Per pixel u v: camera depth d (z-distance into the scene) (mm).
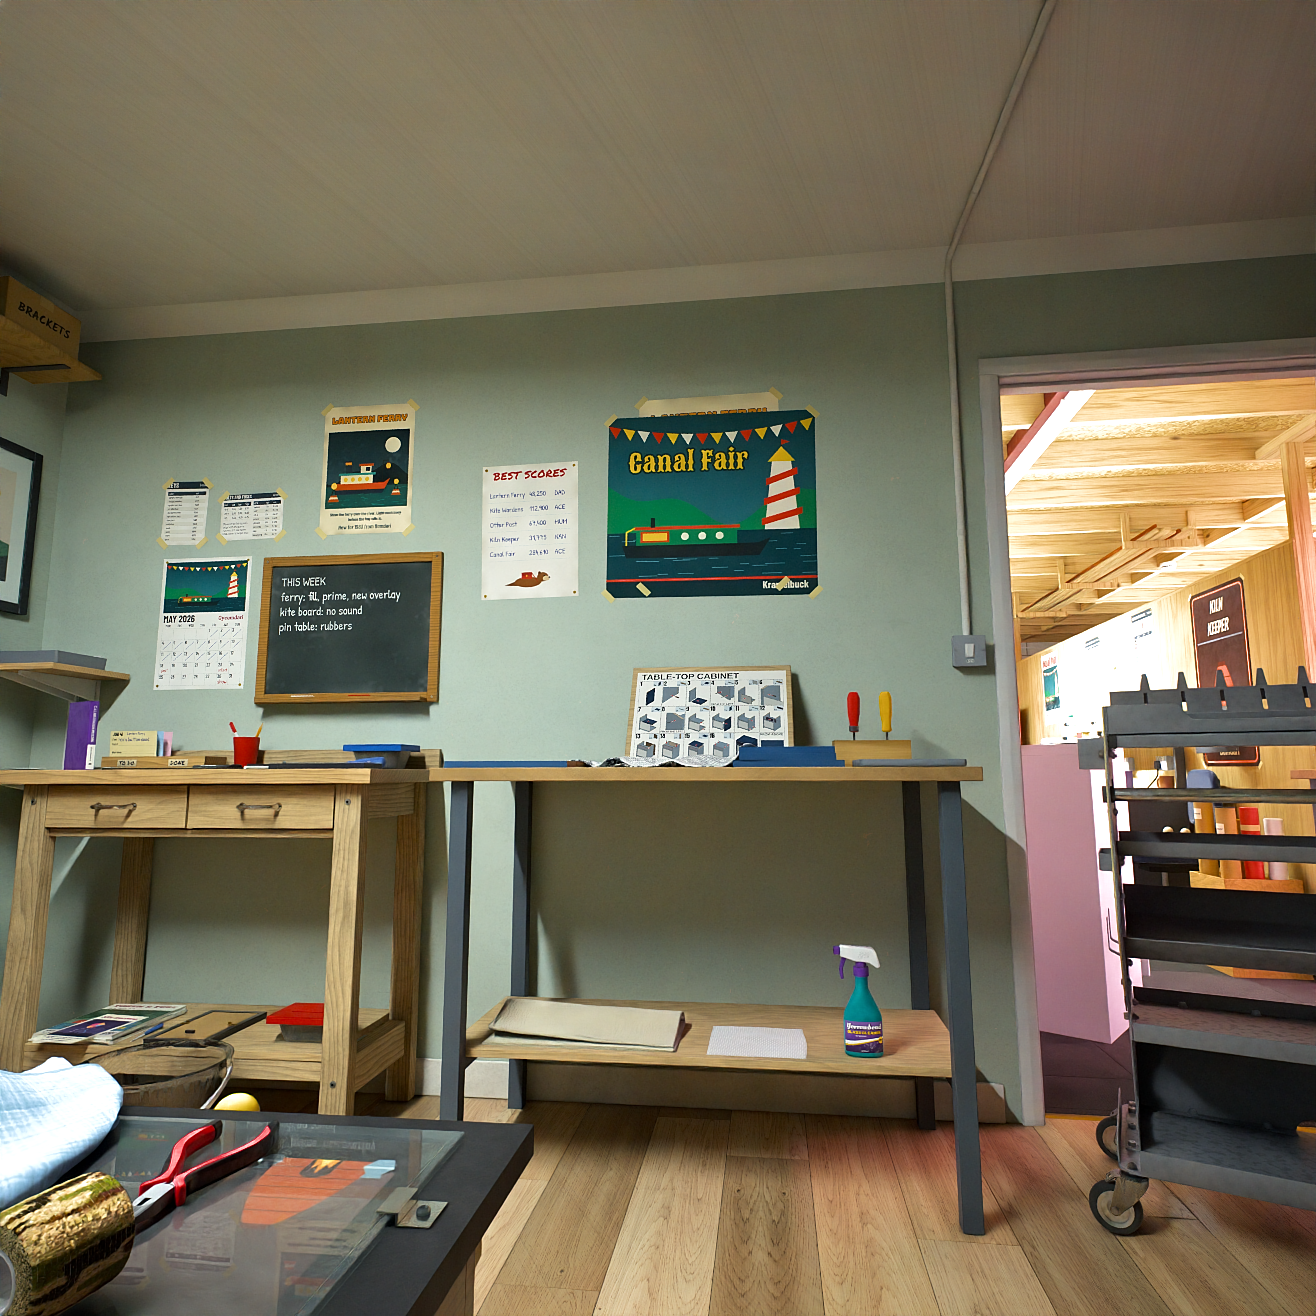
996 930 2262
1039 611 7559
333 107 1960
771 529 2491
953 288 2523
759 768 1809
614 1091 2315
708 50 1806
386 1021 2384
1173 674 5034
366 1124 604
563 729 2487
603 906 2401
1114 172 2176
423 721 2545
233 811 2134
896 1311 1427
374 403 2714
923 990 2193
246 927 2525
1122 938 1723
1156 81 1894
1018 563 6543
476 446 2648
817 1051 1854
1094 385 2491
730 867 2372
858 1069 1771
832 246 2471
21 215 2342
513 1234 1664
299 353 2773
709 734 2285
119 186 2225
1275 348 2367
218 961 2522
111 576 2746
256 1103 656
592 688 2493
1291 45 1806
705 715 2324
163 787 2167
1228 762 4454
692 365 2594
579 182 2204
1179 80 1892
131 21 1743
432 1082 2381
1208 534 5767
